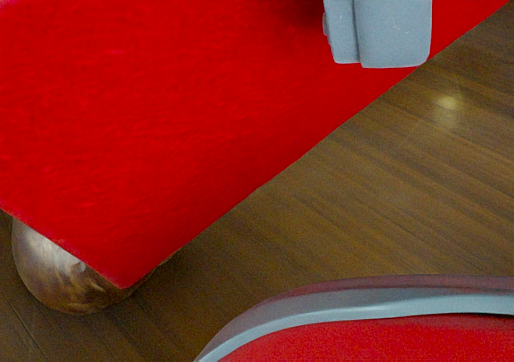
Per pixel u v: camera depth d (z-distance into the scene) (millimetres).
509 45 294
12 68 96
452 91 268
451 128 247
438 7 135
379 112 262
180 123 120
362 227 209
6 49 94
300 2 116
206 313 187
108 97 109
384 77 142
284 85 128
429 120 253
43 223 120
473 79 274
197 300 191
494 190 216
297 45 123
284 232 211
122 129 115
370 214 213
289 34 120
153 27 104
